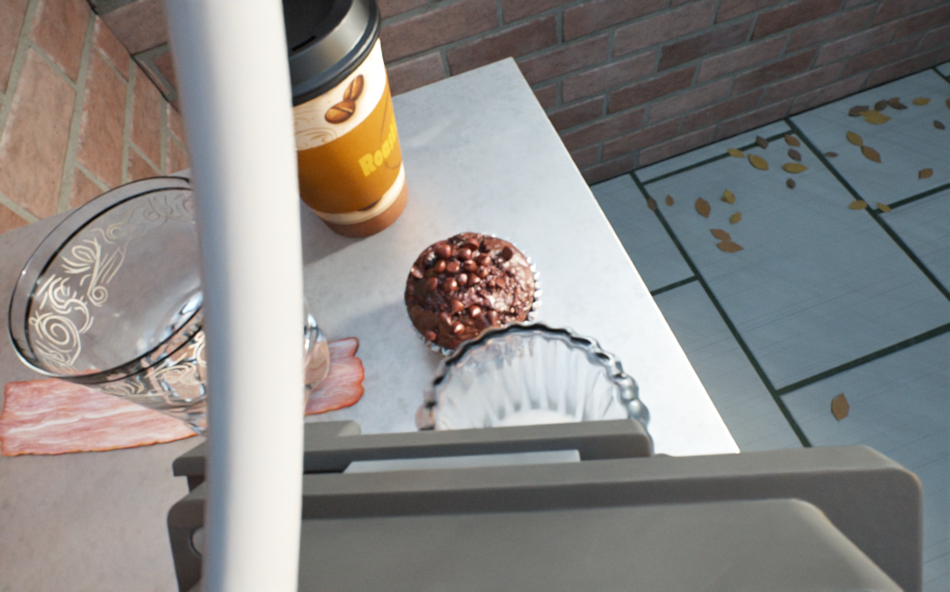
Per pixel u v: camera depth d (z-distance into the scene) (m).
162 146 0.750
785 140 1.341
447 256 0.211
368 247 0.279
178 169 0.770
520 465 0.075
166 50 0.751
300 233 0.291
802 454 0.069
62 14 0.602
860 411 0.997
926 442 0.954
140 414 0.247
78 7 0.643
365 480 0.075
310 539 0.067
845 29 1.162
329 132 0.206
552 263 0.258
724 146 1.358
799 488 0.064
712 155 1.350
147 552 0.217
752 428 1.012
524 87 0.322
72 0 0.634
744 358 1.081
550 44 0.952
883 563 0.064
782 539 0.057
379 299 0.262
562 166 0.287
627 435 0.083
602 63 1.030
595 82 1.062
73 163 0.537
